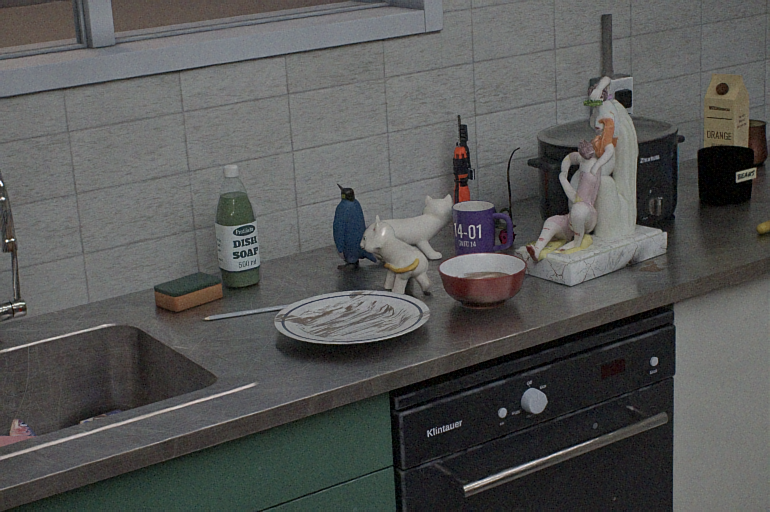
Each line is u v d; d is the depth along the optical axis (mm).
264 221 2677
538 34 2955
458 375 2236
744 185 2883
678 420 2555
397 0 2836
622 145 2528
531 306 2353
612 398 2431
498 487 2321
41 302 2457
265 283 2556
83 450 1893
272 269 2636
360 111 2745
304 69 2654
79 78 2395
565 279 2447
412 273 2423
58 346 2335
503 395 2277
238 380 2099
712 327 2553
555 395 2343
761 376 2662
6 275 2410
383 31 2721
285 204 2695
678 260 2549
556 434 2370
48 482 1826
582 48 3032
